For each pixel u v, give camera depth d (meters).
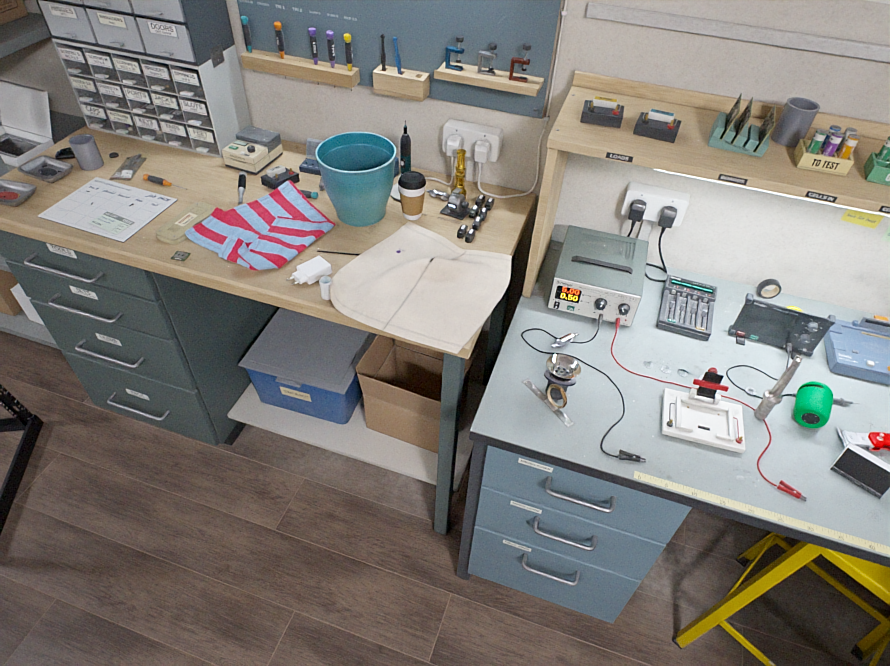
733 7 1.153
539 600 1.724
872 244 1.373
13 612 1.650
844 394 1.280
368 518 1.880
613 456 1.144
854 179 1.083
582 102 1.262
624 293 1.331
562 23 1.263
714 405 1.215
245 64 1.516
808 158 1.086
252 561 1.772
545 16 1.255
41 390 2.181
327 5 1.391
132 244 1.354
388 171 1.337
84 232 1.379
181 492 1.919
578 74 1.297
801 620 1.712
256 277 1.292
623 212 1.476
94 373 1.850
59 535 1.806
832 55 1.153
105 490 1.914
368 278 1.296
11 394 1.957
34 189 1.454
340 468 2.001
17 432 2.053
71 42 1.526
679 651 1.642
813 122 1.212
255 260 1.279
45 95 1.677
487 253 1.374
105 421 2.097
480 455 1.279
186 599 1.690
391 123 1.567
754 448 1.175
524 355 1.325
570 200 1.549
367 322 1.205
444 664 1.598
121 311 1.550
